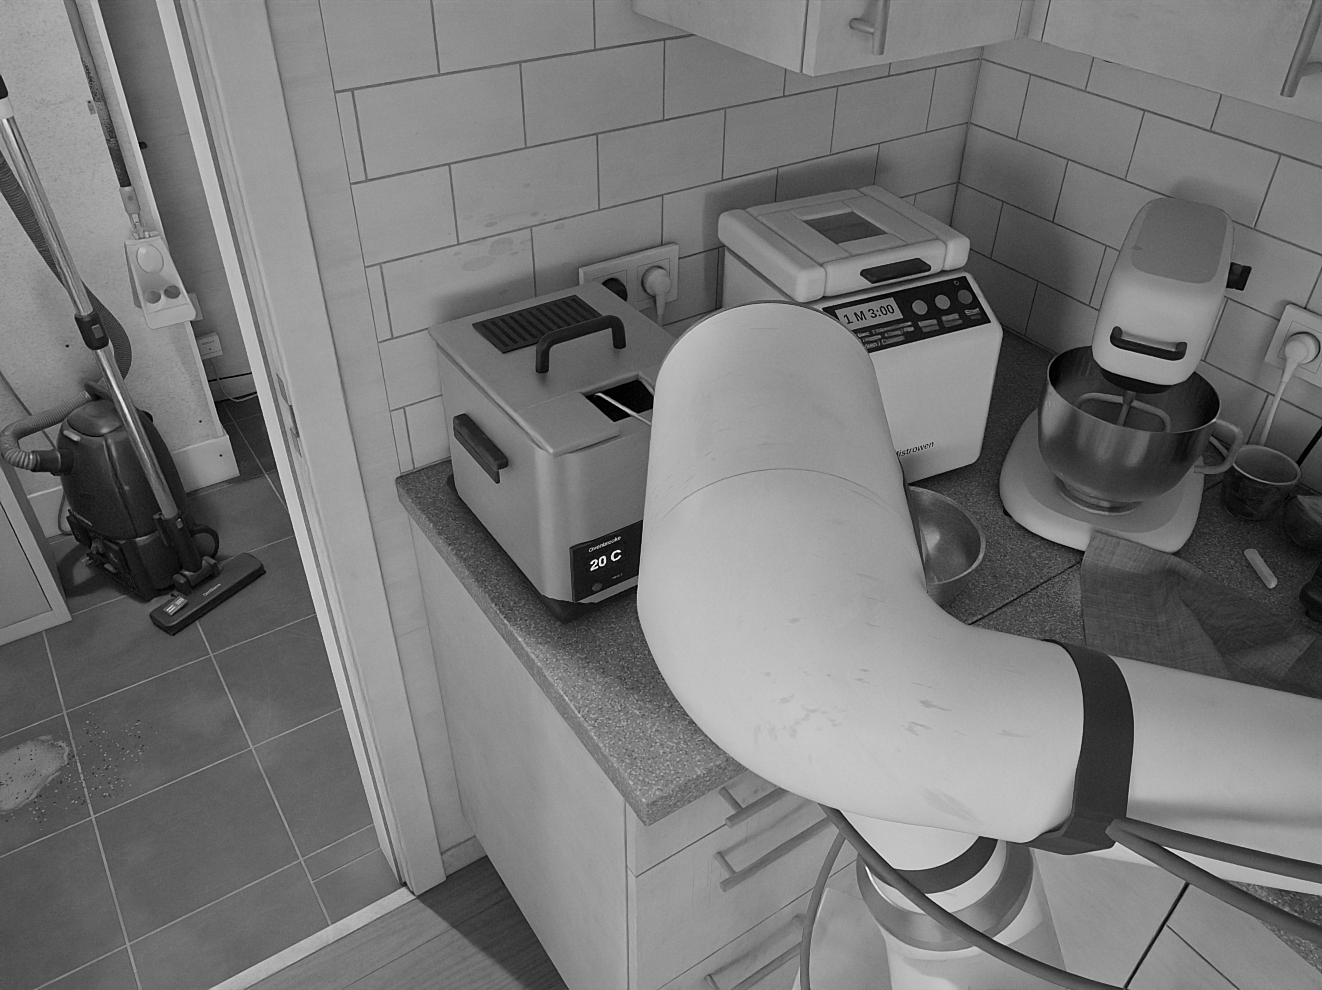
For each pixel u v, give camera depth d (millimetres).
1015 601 1197
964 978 634
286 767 2094
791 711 348
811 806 1273
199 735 2155
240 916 1832
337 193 1130
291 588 2519
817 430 412
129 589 2499
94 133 2250
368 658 1498
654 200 1378
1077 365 1310
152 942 1789
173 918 1826
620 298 1260
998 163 1629
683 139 1353
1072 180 1527
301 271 1138
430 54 1106
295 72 1039
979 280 1744
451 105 1150
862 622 350
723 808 1143
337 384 1237
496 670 1300
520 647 1141
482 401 1108
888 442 449
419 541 1413
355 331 1230
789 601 353
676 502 403
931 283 1274
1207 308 1080
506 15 1131
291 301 1150
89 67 2122
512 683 1257
